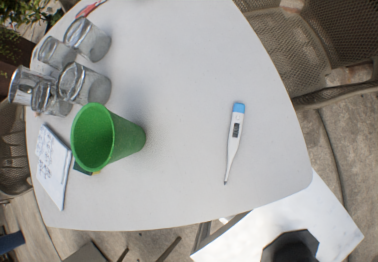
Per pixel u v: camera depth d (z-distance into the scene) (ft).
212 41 0.773
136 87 0.856
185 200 0.750
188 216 0.741
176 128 0.784
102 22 1.001
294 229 1.082
